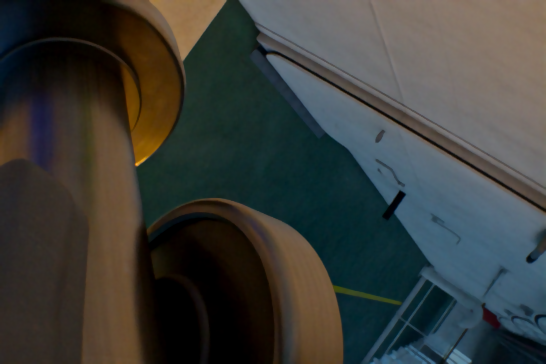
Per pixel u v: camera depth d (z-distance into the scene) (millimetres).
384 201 4251
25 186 59
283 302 71
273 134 2225
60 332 50
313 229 3267
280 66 1830
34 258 52
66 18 94
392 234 5188
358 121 1842
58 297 52
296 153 2497
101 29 98
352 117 1845
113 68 102
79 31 97
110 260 70
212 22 1562
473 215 2054
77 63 97
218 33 1610
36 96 89
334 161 2930
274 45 1743
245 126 2020
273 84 2013
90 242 71
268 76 1955
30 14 92
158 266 95
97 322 63
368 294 5937
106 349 61
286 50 1725
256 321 75
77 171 78
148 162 1682
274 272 73
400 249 5981
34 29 94
